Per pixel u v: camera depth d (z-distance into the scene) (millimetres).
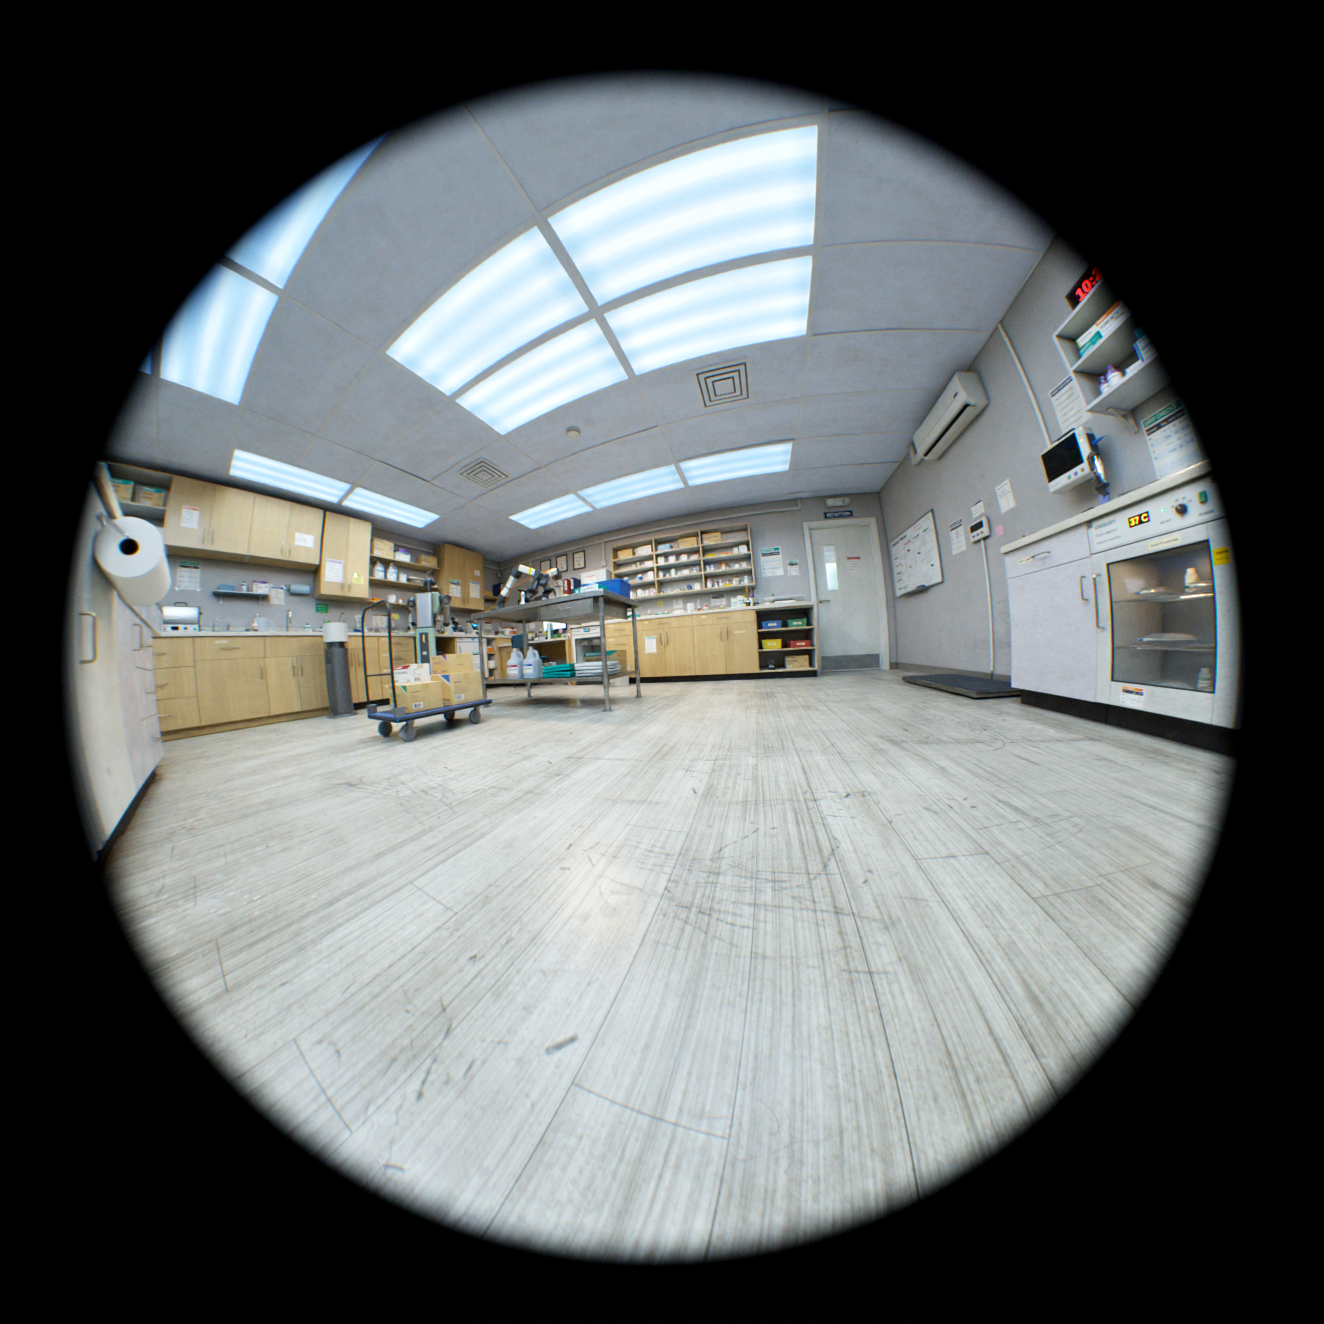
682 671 3877
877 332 1212
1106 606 577
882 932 288
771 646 3589
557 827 659
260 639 1757
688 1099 146
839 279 941
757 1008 230
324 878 374
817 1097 128
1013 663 1143
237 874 297
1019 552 1016
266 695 1798
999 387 1058
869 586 3589
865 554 3570
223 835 383
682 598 4426
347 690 2310
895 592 3325
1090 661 671
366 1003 191
